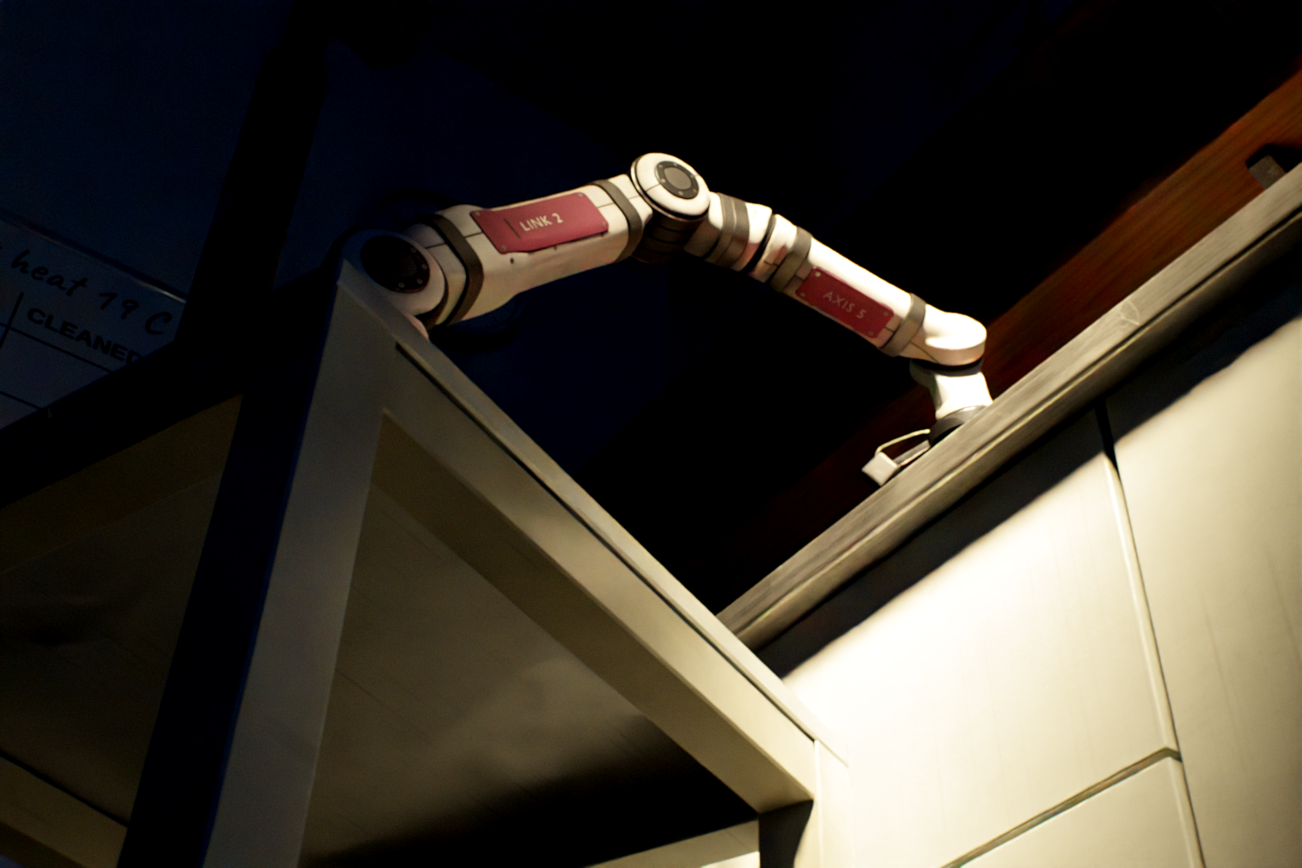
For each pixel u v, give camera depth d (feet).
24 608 2.697
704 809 2.995
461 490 2.246
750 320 6.707
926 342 4.415
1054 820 2.621
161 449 2.197
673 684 2.597
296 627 1.811
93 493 2.271
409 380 2.201
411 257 3.481
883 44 8.534
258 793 1.668
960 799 2.830
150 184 7.625
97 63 7.857
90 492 2.270
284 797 1.699
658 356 9.222
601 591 2.455
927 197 6.195
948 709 2.957
